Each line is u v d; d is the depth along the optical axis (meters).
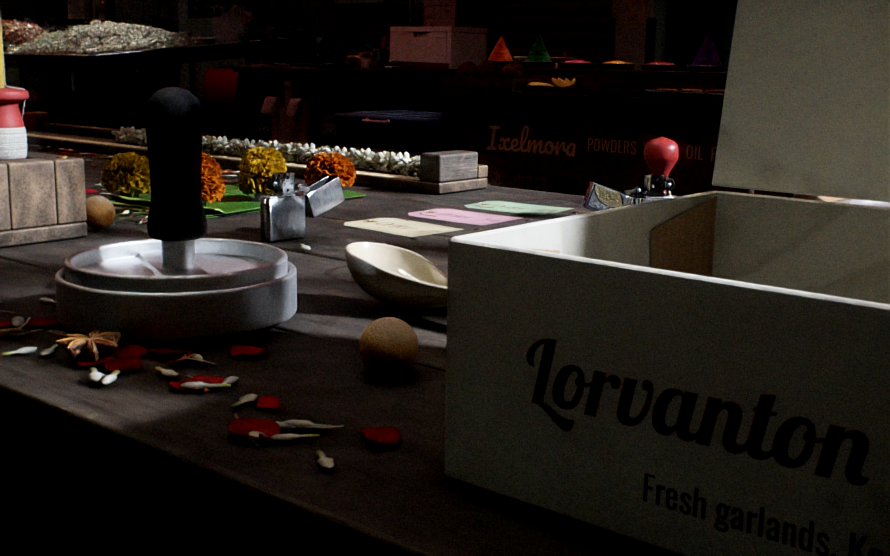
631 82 3.916
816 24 0.493
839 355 0.290
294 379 0.504
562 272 0.343
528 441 0.362
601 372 0.339
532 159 4.032
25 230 0.830
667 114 3.652
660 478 0.331
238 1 10.583
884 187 0.472
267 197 0.856
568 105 3.899
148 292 0.549
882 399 0.284
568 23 5.603
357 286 0.708
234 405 0.455
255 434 0.417
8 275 0.722
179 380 0.499
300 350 0.553
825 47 0.491
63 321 0.572
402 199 1.131
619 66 3.975
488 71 4.132
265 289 0.573
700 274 0.517
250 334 0.582
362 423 0.445
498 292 0.361
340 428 0.439
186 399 0.472
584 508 0.350
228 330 0.560
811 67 0.494
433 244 0.869
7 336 0.570
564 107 3.911
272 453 0.410
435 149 4.414
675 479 0.327
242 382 0.498
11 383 0.490
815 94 0.493
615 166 3.808
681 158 3.641
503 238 0.394
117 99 6.140
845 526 0.295
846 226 0.482
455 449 0.383
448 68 5.491
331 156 1.117
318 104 4.720
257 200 1.064
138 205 1.023
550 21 5.673
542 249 0.413
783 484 0.305
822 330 0.292
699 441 0.320
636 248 0.469
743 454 0.312
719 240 0.522
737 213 0.514
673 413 0.325
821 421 0.295
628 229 0.461
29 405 0.475
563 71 4.088
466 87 4.141
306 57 9.504
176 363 0.526
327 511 0.360
